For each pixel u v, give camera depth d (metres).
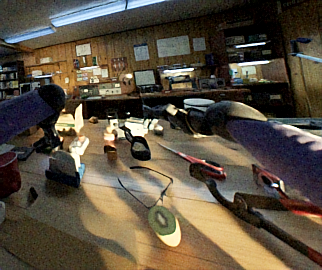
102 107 3.018
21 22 2.015
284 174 0.127
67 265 0.152
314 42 1.542
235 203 0.236
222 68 2.164
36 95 0.236
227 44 2.109
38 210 0.227
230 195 0.281
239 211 0.230
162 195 0.284
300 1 1.614
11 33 2.409
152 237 0.226
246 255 0.187
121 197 0.313
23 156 0.516
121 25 2.591
